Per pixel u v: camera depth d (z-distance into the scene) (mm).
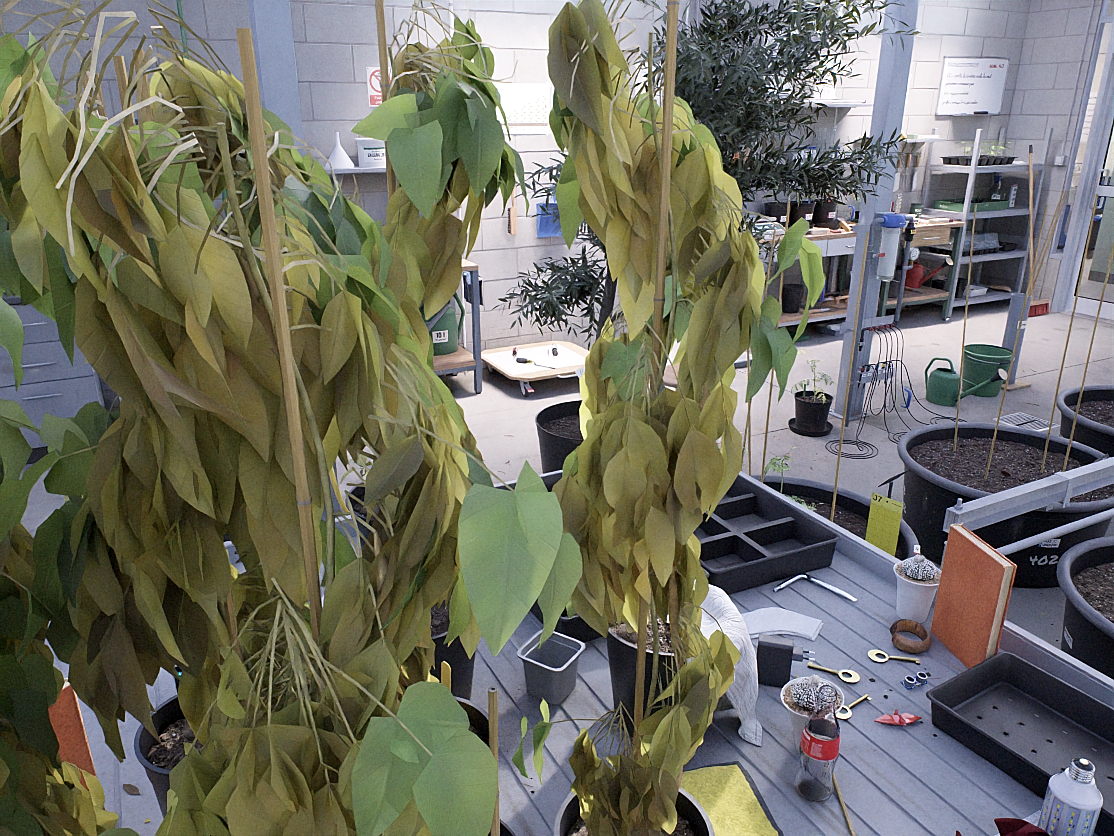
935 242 6539
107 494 437
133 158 302
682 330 964
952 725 1263
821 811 1142
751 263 602
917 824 1125
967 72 6802
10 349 567
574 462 691
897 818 1131
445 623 1258
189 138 340
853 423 4655
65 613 586
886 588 1671
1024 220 7242
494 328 5576
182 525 456
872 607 1608
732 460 621
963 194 7254
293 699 552
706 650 710
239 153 458
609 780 732
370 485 369
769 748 1255
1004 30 6860
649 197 653
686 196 645
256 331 394
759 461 4158
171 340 390
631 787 724
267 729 348
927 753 1244
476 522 356
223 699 366
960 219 7337
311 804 360
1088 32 6535
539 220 5402
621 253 649
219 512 465
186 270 361
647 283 653
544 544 354
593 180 605
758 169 2734
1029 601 2976
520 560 355
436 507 377
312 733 358
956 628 1456
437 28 4801
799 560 1699
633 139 628
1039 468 3286
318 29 4518
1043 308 7070
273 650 348
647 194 653
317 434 386
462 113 656
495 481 3943
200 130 487
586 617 713
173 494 450
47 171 301
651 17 5388
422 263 710
